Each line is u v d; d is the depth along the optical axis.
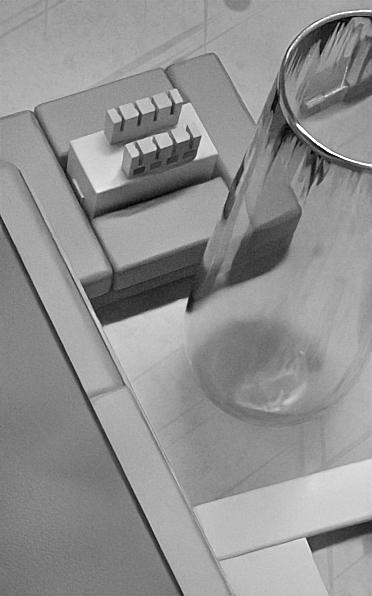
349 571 0.488
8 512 0.368
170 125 0.513
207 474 0.497
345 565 0.488
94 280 0.499
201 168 0.514
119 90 0.530
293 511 0.485
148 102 0.502
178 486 0.380
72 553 0.365
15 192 0.410
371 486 0.491
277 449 0.503
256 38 0.572
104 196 0.503
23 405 0.380
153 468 0.380
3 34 0.562
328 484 0.490
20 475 0.372
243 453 0.501
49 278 0.400
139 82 0.532
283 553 0.478
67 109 0.524
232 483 0.496
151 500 0.377
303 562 0.478
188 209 0.512
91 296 0.507
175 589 0.364
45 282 0.400
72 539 0.366
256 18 0.576
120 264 0.501
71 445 0.376
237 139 0.526
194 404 0.507
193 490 0.494
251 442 0.503
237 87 0.562
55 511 0.369
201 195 0.515
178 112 0.508
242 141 0.526
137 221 0.508
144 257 0.503
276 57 0.570
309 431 0.507
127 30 0.568
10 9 0.567
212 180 0.518
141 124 0.504
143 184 0.507
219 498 0.494
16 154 0.515
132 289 0.516
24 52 0.560
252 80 0.564
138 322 0.518
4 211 0.407
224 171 0.521
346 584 0.486
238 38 0.572
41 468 0.373
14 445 0.375
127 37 0.567
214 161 0.514
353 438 0.507
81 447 0.376
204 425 0.504
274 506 0.485
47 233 0.407
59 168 0.515
